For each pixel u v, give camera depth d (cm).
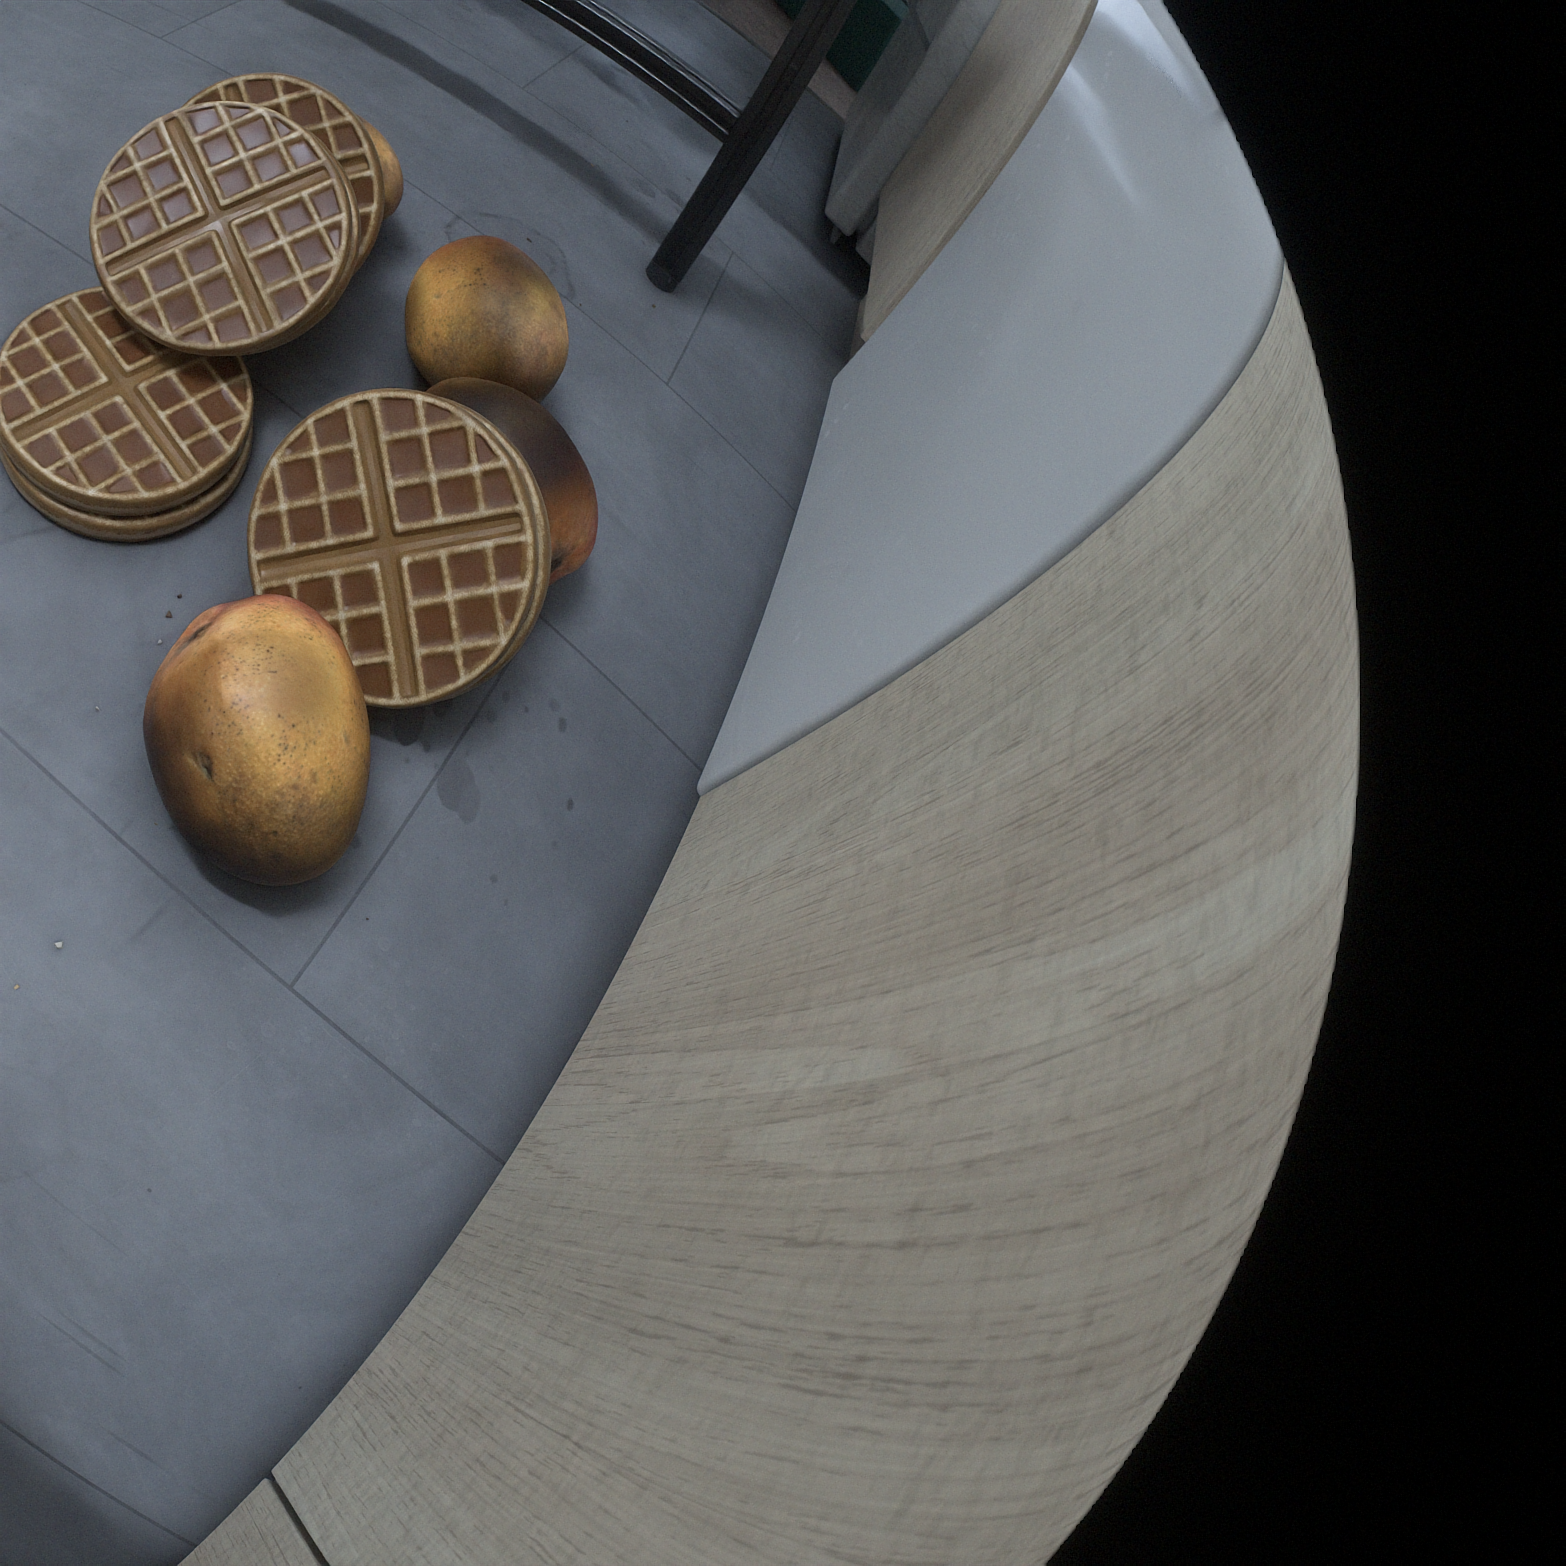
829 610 42.2
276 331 57.7
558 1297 26.8
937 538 32.5
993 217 36.5
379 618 54.4
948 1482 6.5
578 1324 24.5
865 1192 16.7
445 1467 23.6
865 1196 16.5
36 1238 46.1
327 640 48.7
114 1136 48.7
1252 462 7.8
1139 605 14.9
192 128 56.4
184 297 58.4
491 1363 26.9
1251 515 8.1
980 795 21.3
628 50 62.0
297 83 57.1
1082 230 22.4
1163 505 14.1
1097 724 15.9
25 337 61.0
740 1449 13.7
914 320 47.6
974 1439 6.8
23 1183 47.1
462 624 52.6
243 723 45.8
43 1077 49.3
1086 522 19.6
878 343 54.3
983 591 26.3
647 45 60.0
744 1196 21.7
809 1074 22.8
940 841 22.6
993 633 24.5
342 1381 44.9
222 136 56.3
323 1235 48.0
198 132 56.5
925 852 23.2
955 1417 8.0
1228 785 8.3
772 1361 15.3
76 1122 48.7
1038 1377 6.2
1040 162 28.8
